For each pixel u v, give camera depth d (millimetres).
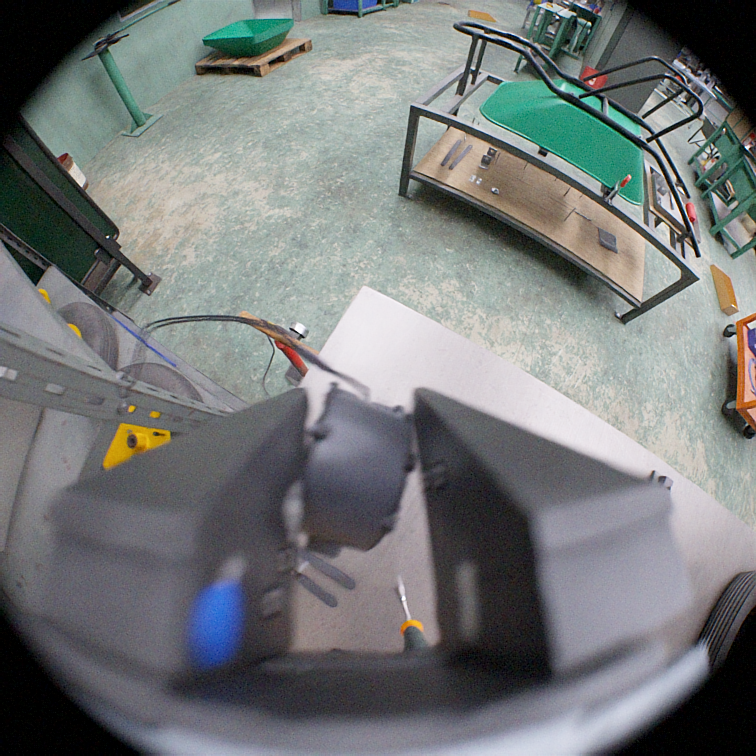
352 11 2643
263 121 1759
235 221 1510
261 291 1410
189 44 1692
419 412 107
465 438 60
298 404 98
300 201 1555
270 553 58
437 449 81
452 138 1513
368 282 1444
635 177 875
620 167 880
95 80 1200
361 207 1558
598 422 461
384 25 2446
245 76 1980
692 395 1405
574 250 1353
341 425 112
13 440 191
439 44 2306
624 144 811
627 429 1332
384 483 106
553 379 1374
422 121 1804
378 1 2889
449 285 1462
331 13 2602
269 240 1483
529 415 458
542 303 1471
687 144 2398
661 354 1454
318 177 1608
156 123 1797
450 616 61
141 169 1635
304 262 1457
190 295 1392
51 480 211
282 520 71
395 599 384
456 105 1065
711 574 384
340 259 1469
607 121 793
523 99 919
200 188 1574
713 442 1337
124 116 1726
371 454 109
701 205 1965
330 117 1778
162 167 1634
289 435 84
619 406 1360
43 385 152
